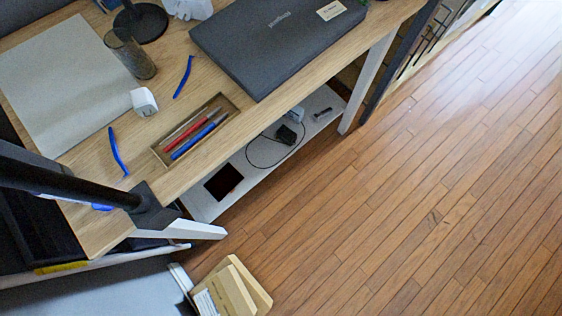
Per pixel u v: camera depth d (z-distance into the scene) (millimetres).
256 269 1075
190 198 959
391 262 1085
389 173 1222
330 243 1112
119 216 410
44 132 458
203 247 1105
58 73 503
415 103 1356
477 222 1145
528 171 1226
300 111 997
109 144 453
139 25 526
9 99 482
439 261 1087
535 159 1247
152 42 534
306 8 529
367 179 1212
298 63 481
